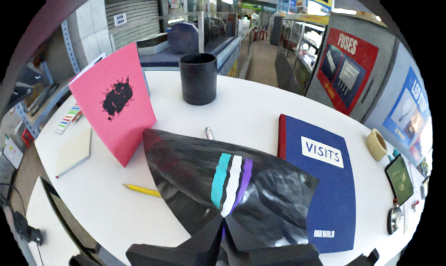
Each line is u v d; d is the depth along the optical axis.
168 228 0.166
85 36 0.358
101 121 0.150
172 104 0.321
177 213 0.172
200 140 0.195
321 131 0.255
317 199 0.169
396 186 0.127
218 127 0.276
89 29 0.354
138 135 0.241
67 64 0.490
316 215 0.154
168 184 0.194
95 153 0.235
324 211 0.155
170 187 0.191
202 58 0.294
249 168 0.149
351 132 0.282
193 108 0.311
